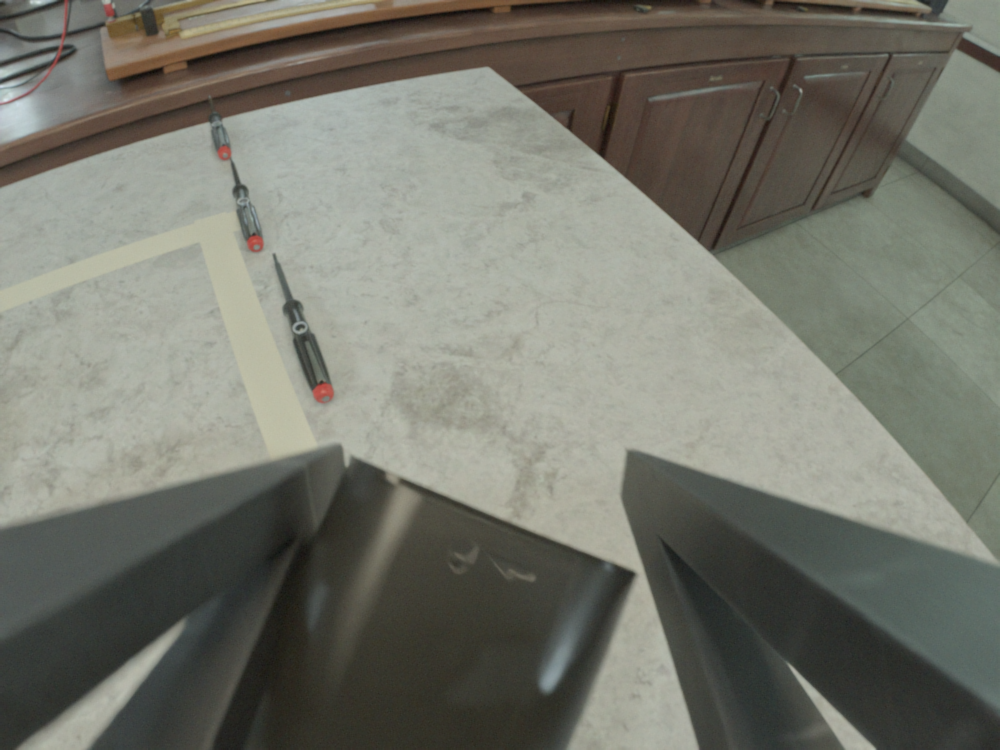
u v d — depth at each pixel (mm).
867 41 1408
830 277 1942
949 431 1543
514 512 339
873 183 2239
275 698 67
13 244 447
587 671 73
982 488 1417
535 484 352
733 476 367
